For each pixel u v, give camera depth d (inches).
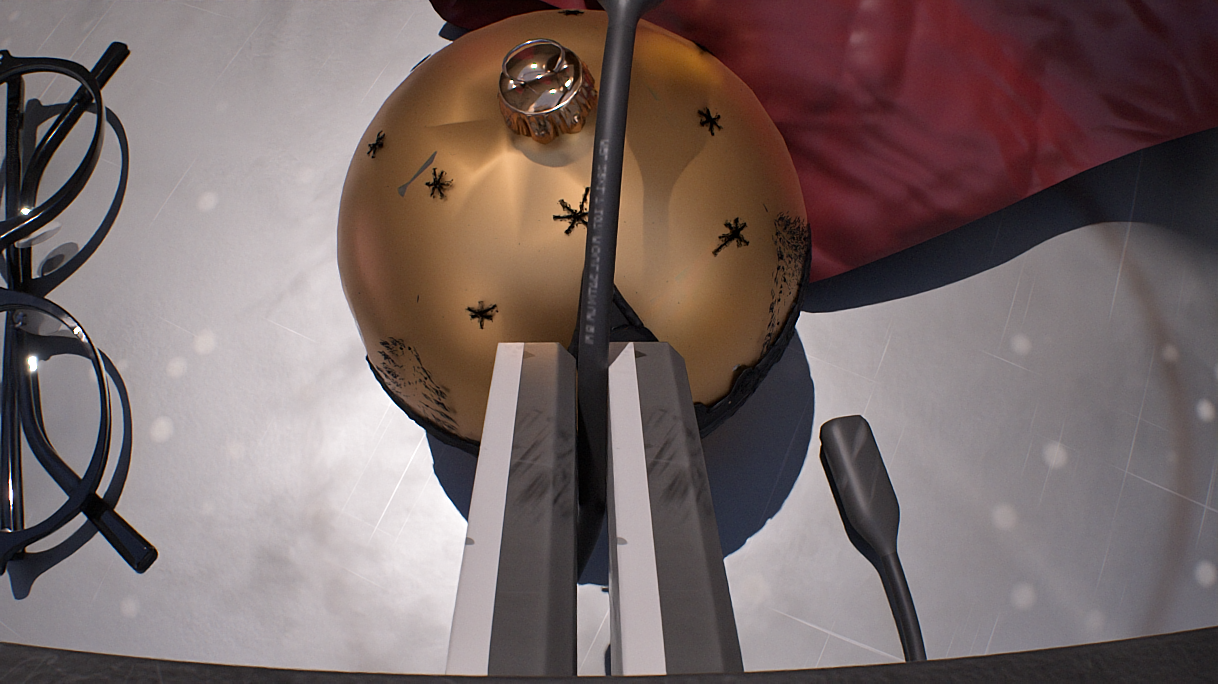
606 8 4.29
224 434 7.67
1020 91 7.19
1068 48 7.18
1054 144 7.41
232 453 7.61
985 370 7.61
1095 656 2.03
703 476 3.54
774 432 7.50
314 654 6.98
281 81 9.03
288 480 7.51
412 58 9.04
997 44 7.09
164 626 7.08
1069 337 7.69
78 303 8.21
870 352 7.72
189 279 8.24
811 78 6.87
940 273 7.96
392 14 9.27
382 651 6.98
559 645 2.72
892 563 6.77
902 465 7.35
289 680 2.00
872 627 6.90
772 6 6.68
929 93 6.96
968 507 7.20
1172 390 7.46
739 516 7.27
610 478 3.93
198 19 9.43
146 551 7.20
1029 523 7.12
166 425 7.72
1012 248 8.02
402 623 7.05
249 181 8.60
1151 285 7.84
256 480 7.52
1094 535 7.05
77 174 8.02
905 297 7.89
